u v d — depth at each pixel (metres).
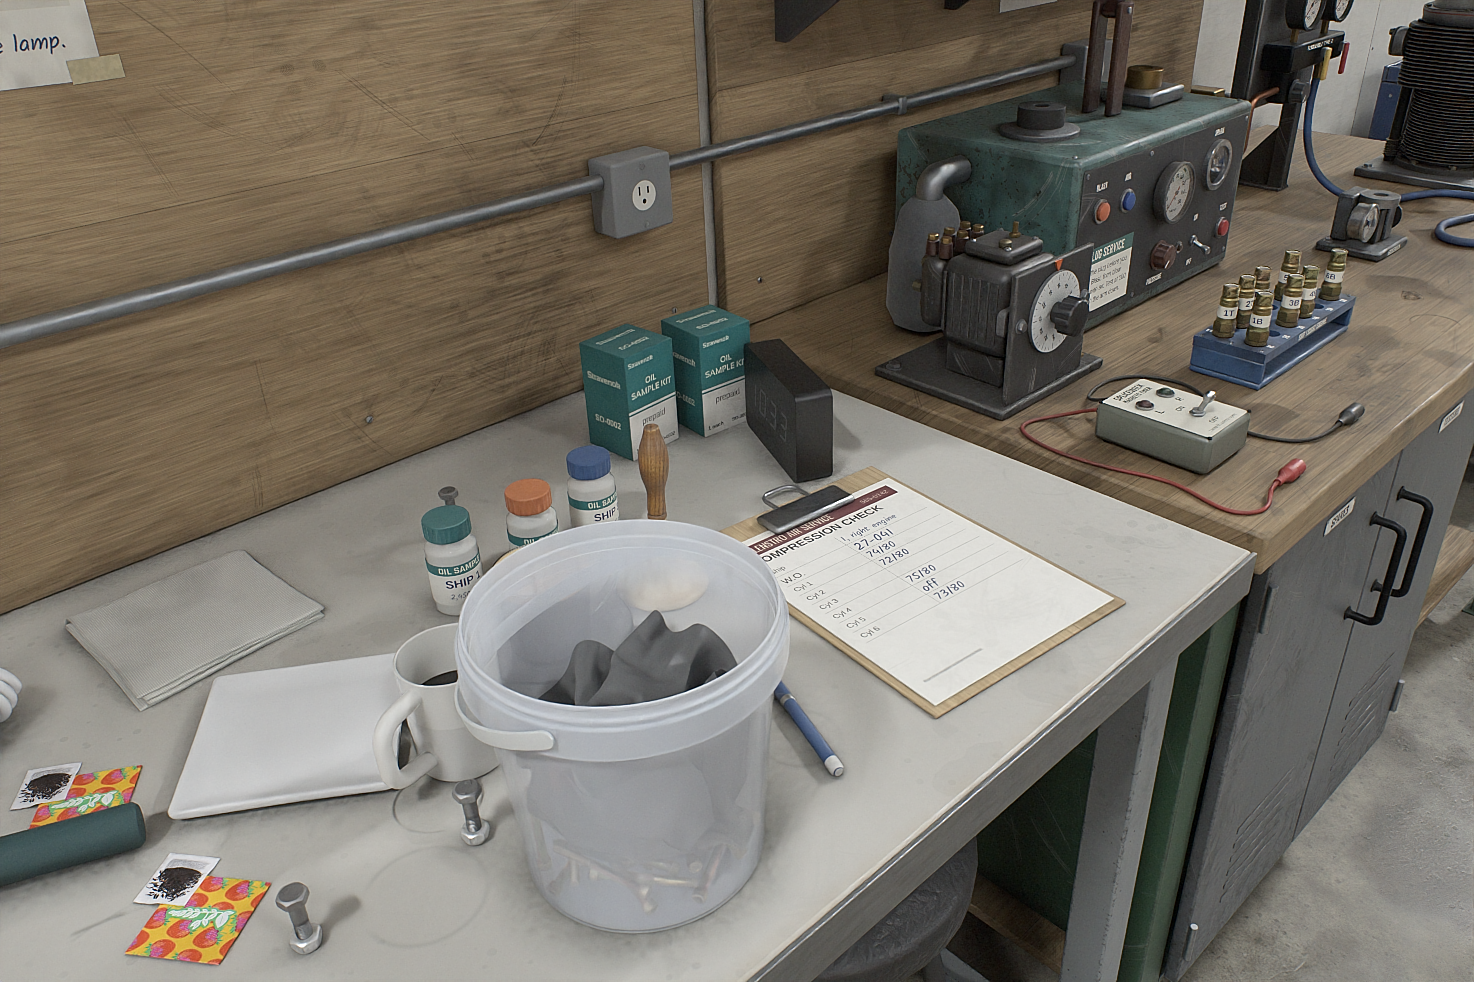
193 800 0.805
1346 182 2.072
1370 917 1.801
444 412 1.273
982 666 0.912
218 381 1.086
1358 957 1.739
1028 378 1.310
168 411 1.064
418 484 1.209
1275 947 1.759
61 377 0.991
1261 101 1.855
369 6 1.065
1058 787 1.506
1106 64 1.867
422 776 0.832
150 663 0.946
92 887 0.753
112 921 0.728
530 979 0.682
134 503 1.071
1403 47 2.020
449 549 0.972
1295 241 1.799
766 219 1.517
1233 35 2.266
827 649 0.946
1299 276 1.367
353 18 1.058
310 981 0.685
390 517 1.152
